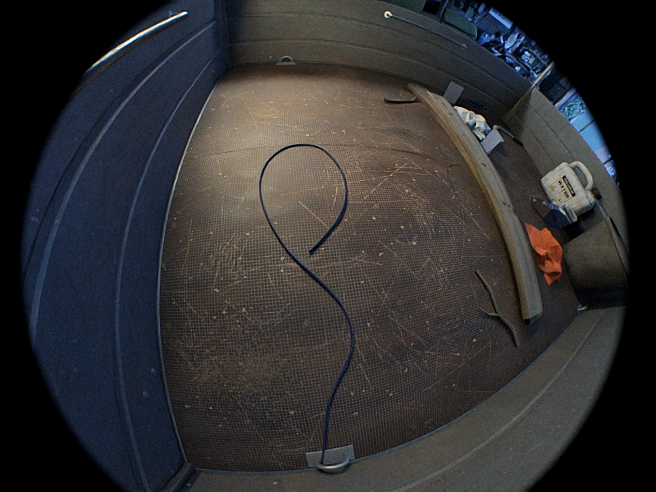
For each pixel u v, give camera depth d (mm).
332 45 523
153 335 242
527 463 102
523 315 336
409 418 270
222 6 295
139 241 233
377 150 436
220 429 227
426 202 408
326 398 270
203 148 377
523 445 129
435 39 454
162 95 224
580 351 241
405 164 436
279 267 321
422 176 432
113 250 172
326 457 233
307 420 255
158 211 289
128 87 140
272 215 346
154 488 109
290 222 347
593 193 379
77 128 88
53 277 82
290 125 427
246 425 238
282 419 250
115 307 169
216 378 255
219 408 239
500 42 1509
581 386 153
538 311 328
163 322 264
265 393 260
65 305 92
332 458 233
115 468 82
